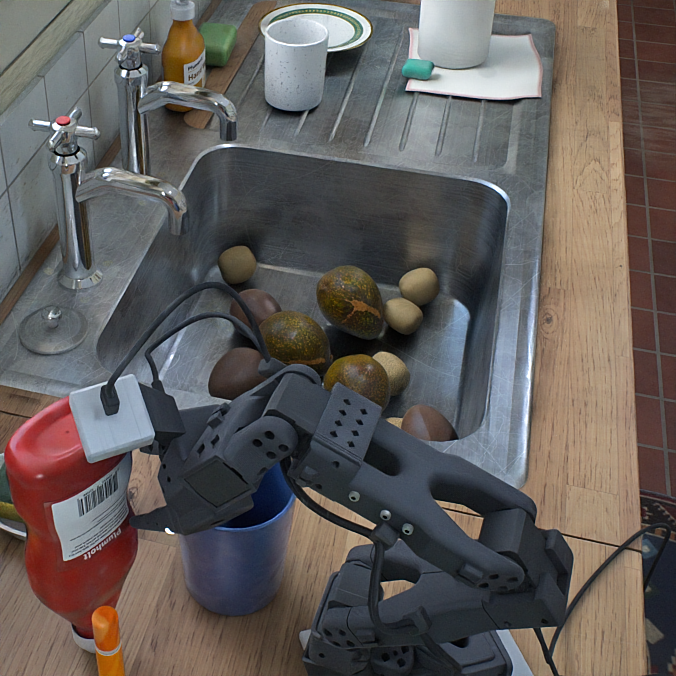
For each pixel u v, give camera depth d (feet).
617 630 2.410
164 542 2.615
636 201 9.074
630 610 2.452
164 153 4.072
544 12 5.107
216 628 2.421
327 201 4.158
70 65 3.578
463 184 3.943
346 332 4.002
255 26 5.001
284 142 4.132
